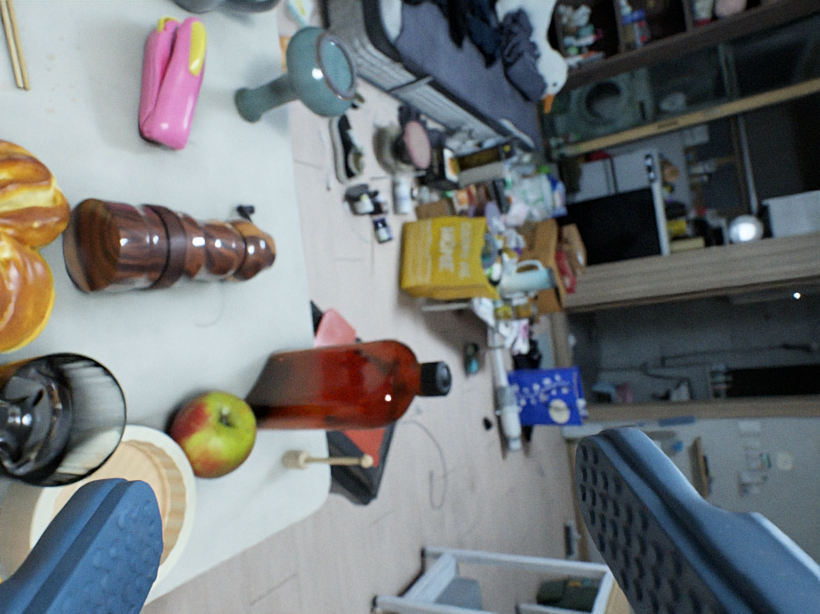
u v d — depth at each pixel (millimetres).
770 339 4867
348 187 2083
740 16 3315
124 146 480
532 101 3408
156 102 480
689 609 65
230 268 496
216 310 544
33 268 355
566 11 3917
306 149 1892
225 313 554
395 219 2361
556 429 4010
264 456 573
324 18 2096
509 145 2405
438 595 1958
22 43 417
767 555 65
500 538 2877
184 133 493
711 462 3705
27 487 358
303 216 1830
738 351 4994
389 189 2351
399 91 2414
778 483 3513
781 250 3462
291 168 673
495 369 3124
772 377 4859
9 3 409
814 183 4783
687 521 72
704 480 3620
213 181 563
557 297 3399
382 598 1854
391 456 2092
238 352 561
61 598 70
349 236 2046
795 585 61
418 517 2201
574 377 2975
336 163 2030
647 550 75
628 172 4995
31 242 365
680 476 82
